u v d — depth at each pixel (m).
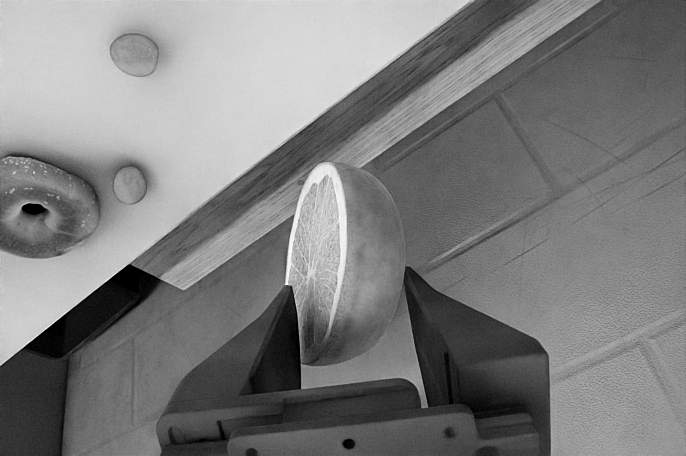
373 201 0.174
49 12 0.288
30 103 0.331
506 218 0.683
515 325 0.621
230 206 0.842
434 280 0.722
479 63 0.685
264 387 0.147
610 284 0.563
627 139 0.608
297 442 0.112
